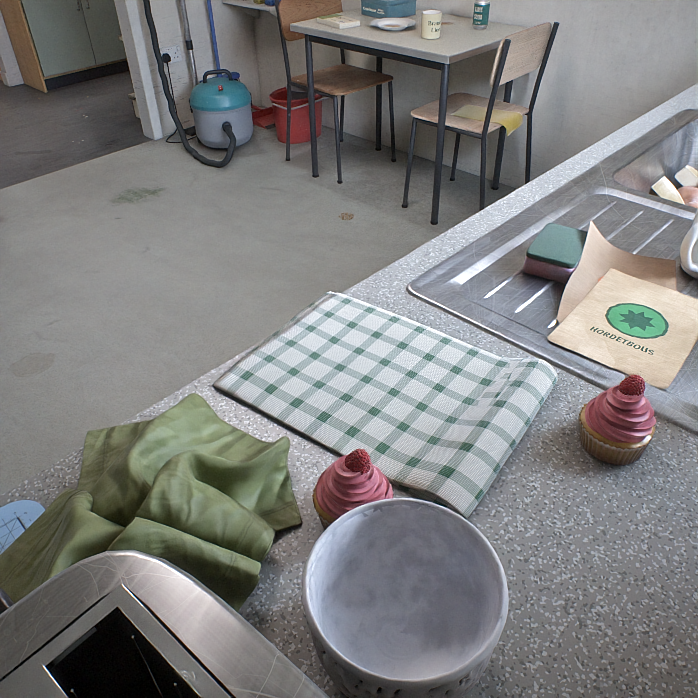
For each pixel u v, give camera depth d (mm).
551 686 409
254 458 518
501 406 587
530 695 405
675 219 927
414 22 2700
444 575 436
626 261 828
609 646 429
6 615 255
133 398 1960
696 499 524
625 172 1086
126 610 255
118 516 480
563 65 2668
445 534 422
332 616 416
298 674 236
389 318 721
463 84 3055
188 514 454
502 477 547
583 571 474
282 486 540
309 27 2743
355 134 3730
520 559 483
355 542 427
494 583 382
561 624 442
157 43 3358
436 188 2723
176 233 2809
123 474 493
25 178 3329
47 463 1754
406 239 2729
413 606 430
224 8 3711
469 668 334
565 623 442
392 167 3351
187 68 3704
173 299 2392
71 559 430
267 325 2250
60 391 1991
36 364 2099
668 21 2314
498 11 2757
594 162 1089
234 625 251
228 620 252
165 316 2305
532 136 2927
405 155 3480
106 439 585
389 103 3230
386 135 3562
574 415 604
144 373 2053
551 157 2910
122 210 3002
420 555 443
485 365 653
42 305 2376
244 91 3413
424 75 3190
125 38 3437
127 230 2840
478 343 695
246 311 2321
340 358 669
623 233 895
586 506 521
